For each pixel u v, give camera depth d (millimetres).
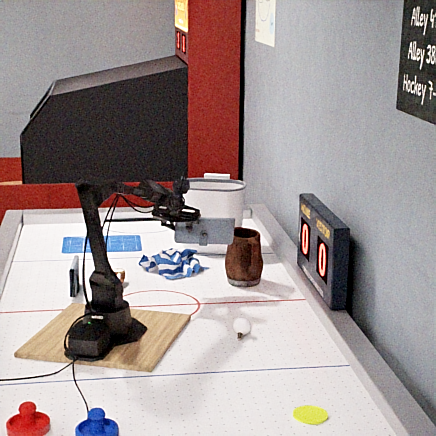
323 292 2591
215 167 4544
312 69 3060
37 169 4416
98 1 5100
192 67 4391
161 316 2539
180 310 2630
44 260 3090
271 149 3823
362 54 2482
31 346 2321
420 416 1913
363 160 2494
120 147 4450
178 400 2062
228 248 2838
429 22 1971
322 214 2607
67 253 3171
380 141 2340
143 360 2241
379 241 2369
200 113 4458
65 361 2254
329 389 2129
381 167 2337
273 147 3778
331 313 2503
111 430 1898
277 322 2547
